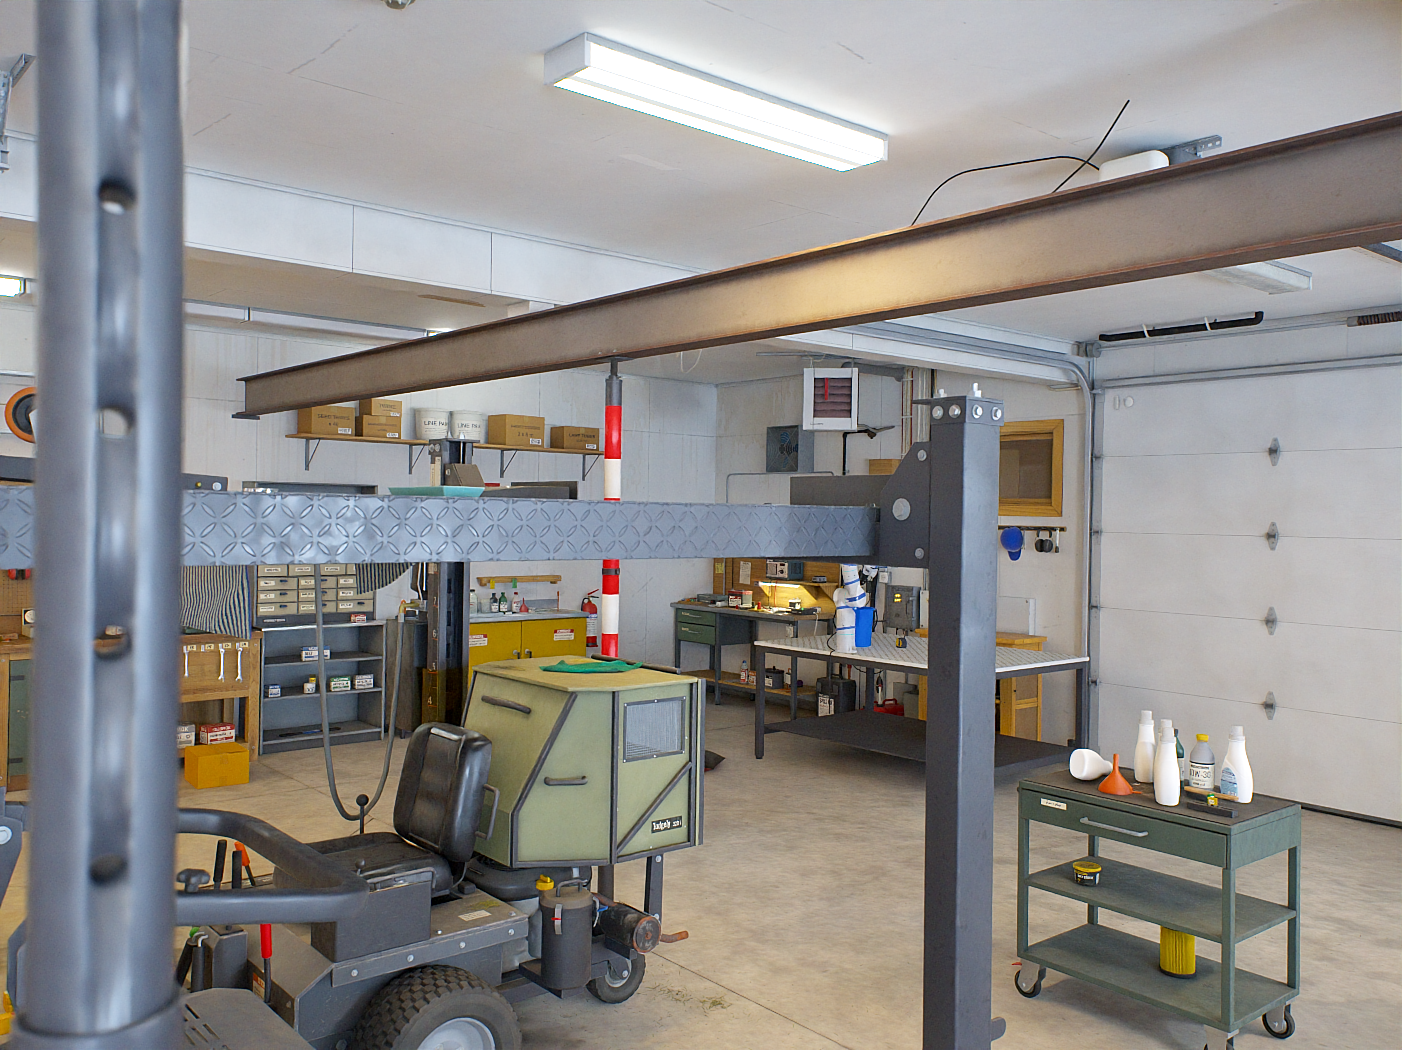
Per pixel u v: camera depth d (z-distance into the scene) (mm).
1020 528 8805
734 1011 4129
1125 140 3981
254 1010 2329
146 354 536
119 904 532
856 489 3025
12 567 1608
